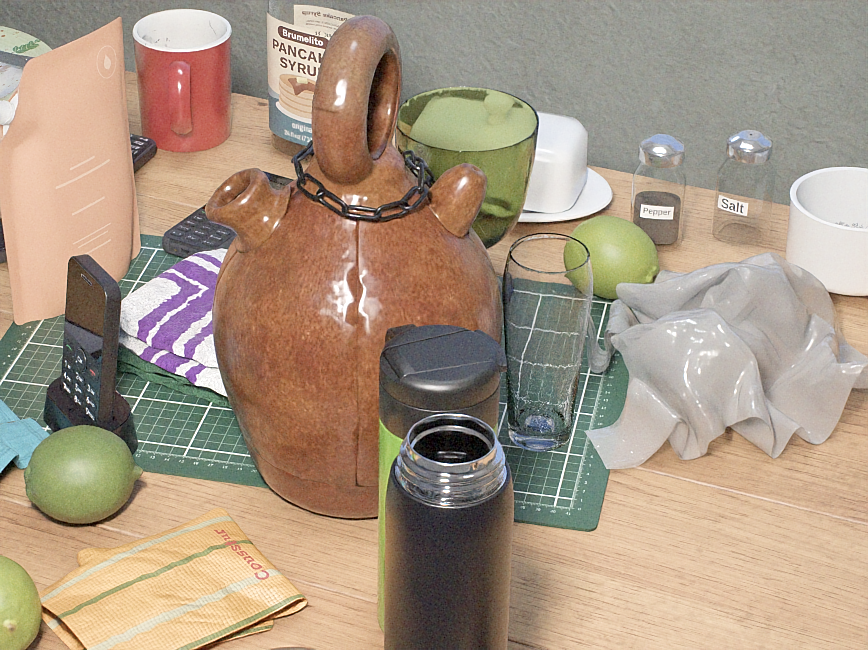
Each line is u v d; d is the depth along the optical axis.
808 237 1.647
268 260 1.334
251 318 1.334
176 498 1.433
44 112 1.542
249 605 1.316
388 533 1.140
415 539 1.120
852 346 1.607
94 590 1.310
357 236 1.319
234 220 1.340
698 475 1.466
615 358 1.582
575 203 1.760
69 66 1.553
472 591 1.135
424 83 2.339
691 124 2.242
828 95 2.168
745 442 1.500
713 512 1.432
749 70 2.187
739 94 2.204
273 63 1.801
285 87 1.801
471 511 1.109
